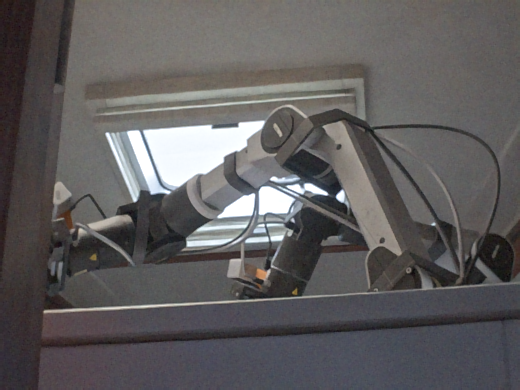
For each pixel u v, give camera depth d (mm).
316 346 676
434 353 665
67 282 3015
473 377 654
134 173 2576
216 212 1323
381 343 672
